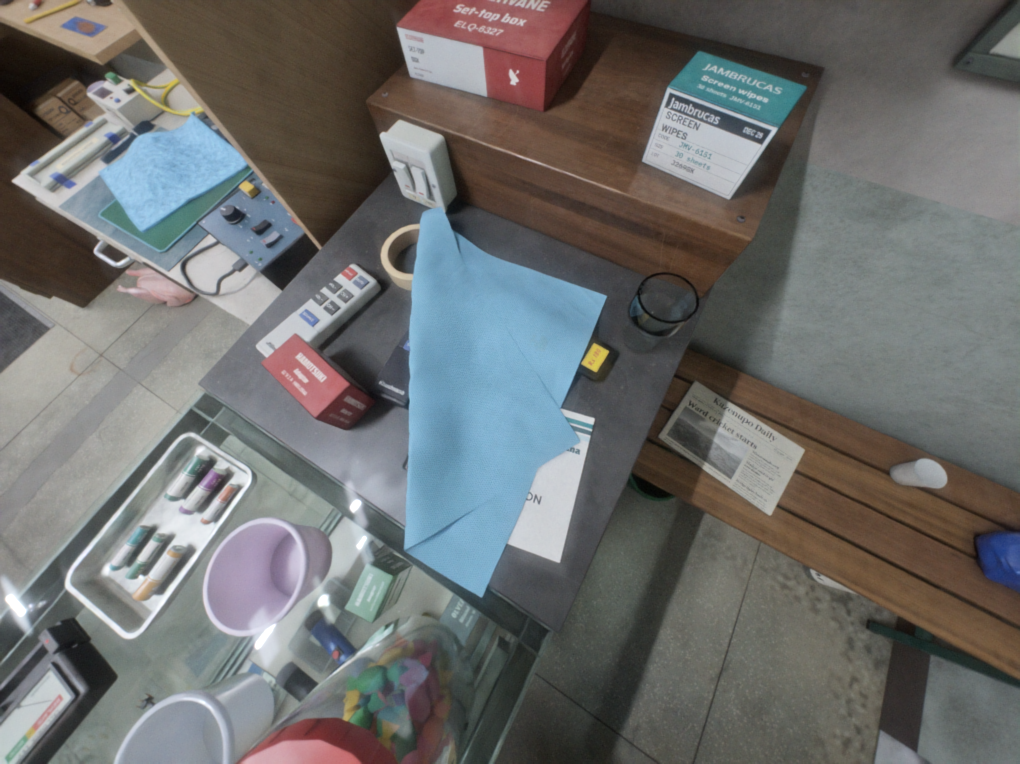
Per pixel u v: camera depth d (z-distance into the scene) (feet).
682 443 2.650
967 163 1.321
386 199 1.607
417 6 1.276
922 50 1.157
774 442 2.618
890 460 2.549
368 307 1.398
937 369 2.105
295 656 2.357
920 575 2.294
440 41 1.220
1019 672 2.087
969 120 1.231
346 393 1.069
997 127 1.212
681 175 1.115
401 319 1.370
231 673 2.336
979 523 2.376
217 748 0.914
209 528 1.118
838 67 1.284
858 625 3.365
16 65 4.417
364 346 1.335
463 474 1.118
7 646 1.061
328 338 1.356
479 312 1.287
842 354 2.374
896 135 1.356
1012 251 1.469
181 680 3.485
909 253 1.669
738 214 1.063
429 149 1.273
